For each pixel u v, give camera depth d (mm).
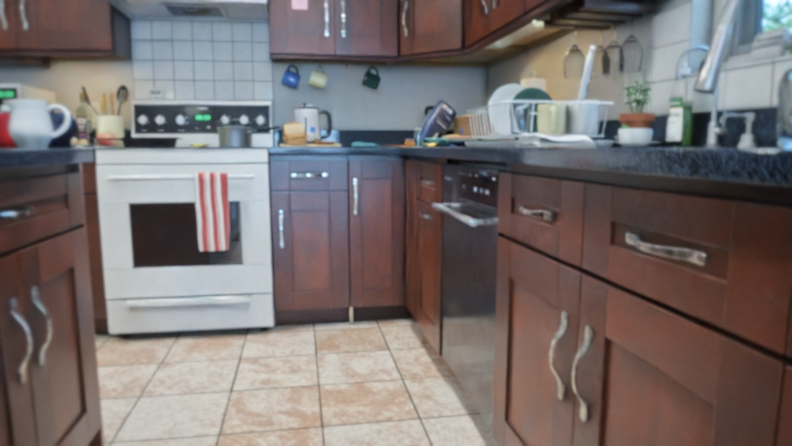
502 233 1454
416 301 2579
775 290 610
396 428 1826
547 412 1225
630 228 899
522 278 1328
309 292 2791
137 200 2530
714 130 1454
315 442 1738
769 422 620
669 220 789
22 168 1233
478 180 1649
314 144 2976
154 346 2573
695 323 745
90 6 2733
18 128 1293
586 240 1024
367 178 2763
